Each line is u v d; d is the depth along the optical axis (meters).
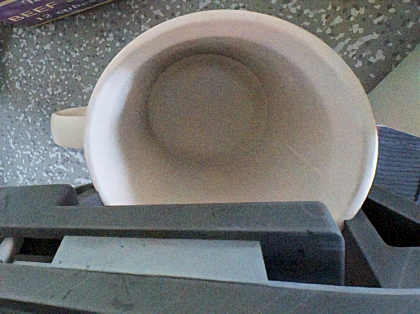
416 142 0.138
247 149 0.153
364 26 0.142
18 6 0.154
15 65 0.219
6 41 0.219
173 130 0.172
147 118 0.167
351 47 0.145
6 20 0.173
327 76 0.072
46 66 0.210
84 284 0.051
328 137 0.080
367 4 0.141
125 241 0.060
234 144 0.160
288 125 0.114
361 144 0.070
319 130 0.086
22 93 0.221
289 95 0.106
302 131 0.100
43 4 0.159
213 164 0.160
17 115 0.225
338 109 0.074
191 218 0.057
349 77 0.069
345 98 0.071
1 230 0.074
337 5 0.145
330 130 0.079
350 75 0.069
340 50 0.147
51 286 0.053
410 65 0.131
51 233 0.068
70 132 0.115
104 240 0.062
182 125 0.169
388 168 0.143
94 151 0.096
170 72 0.166
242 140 0.158
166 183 0.128
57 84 0.209
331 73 0.071
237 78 0.156
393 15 0.138
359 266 0.067
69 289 0.051
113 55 0.191
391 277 0.058
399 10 0.137
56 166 0.219
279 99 0.122
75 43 0.199
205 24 0.080
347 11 0.144
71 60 0.202
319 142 0.086
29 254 0.076
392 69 0.141
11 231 0.073
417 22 0.135
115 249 0.059
